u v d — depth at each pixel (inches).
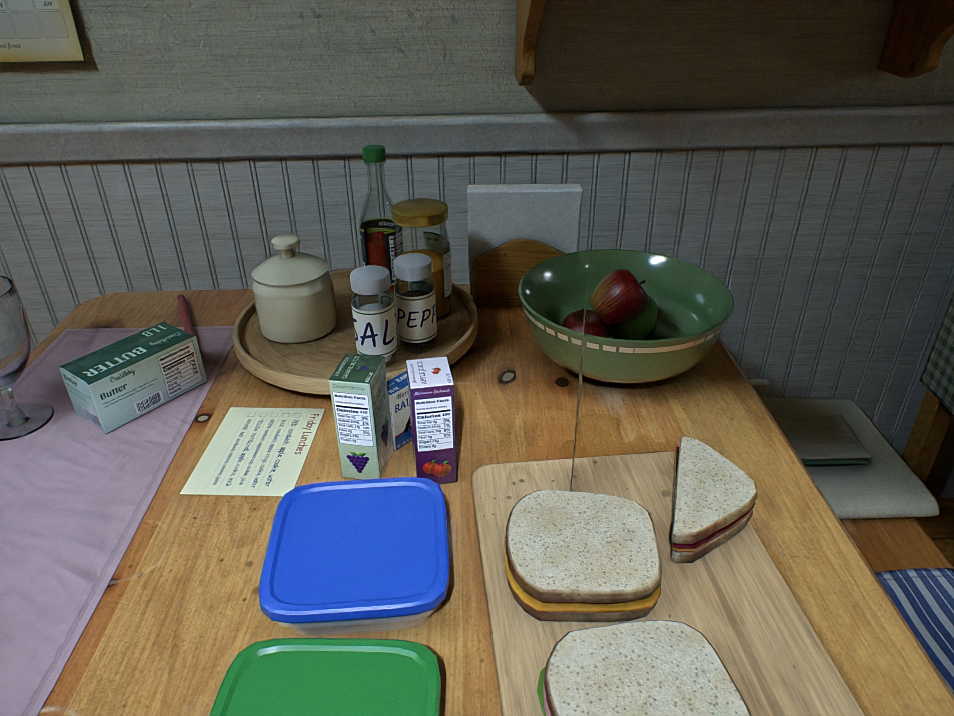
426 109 43.76
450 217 47.17
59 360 34.25
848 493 41.20
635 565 20.22
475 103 43.64
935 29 37.72
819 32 41.98
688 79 43.19
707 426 29.01
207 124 43.06
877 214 47.74
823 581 22.09
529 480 25.40
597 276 35.92
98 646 20.48
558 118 43.30
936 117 43.88
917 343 53.14
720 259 49.20
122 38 41.30
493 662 19.83
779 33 41.96
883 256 49.36
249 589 22.17
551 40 41.87
